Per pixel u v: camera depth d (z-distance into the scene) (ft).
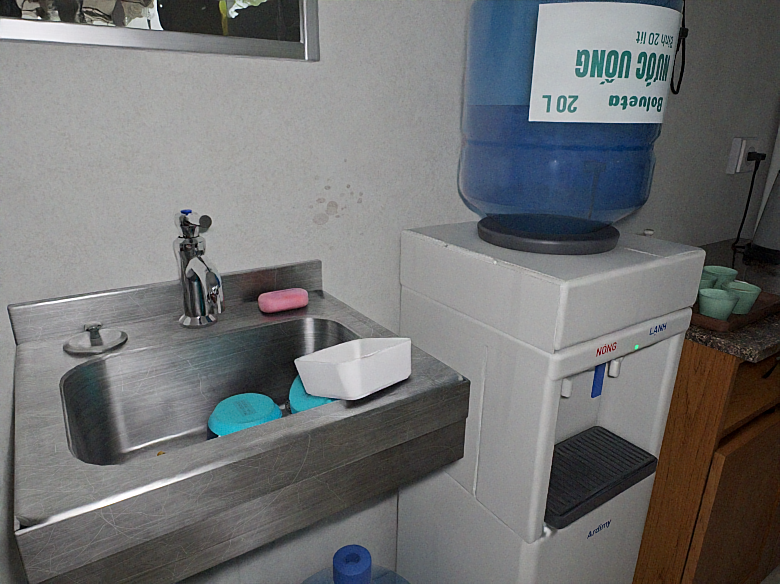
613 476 2.592
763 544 3.912
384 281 2.972
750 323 3.013
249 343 2.255
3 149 1.871
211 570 2.869
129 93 2.036
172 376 2.102
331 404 1.658
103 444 1.972
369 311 2.973
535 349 2.120
